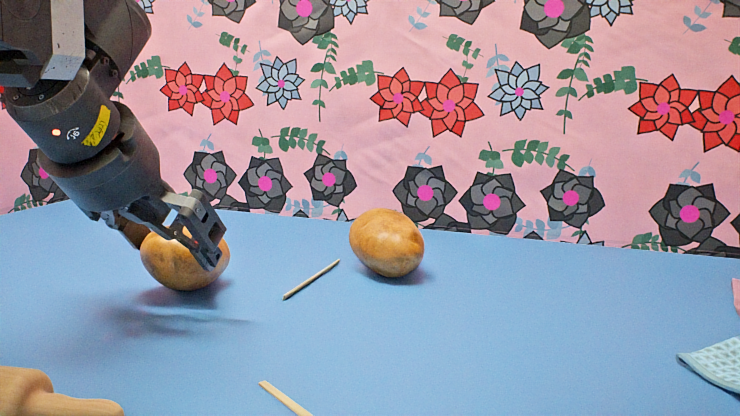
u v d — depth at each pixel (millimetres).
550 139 853
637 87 811
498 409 415
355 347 504
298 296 619
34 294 601
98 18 437
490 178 884
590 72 824
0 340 496
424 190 914
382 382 447
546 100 845
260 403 412
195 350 489
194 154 1010
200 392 424
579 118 838
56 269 679
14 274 658
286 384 439
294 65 936
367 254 666
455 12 858
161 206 502
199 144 1004
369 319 565
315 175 958
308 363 473
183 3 969
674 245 832
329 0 904
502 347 513
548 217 871
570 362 489
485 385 447
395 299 619
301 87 939
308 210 971
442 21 865
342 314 575
